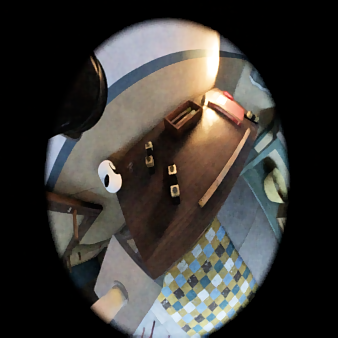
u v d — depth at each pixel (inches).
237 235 28.68
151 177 11.73
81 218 13.05
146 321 21.75
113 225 27.98
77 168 8.07
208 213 9.23
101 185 13.70
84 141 7.28
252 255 23.54
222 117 13.33
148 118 12.93
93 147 8.77
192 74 11.47
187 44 6.86
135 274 10.63
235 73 17.49
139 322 7.46
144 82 8.40
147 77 8.14
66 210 7.88
